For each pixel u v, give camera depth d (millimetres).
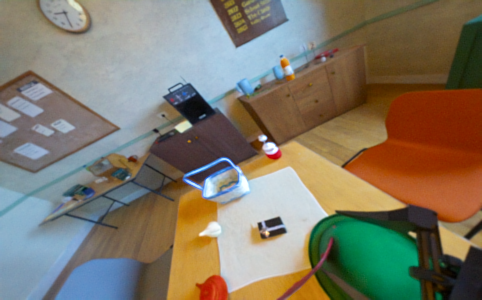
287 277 364
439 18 1296
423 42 1478
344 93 1668
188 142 1526
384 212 190
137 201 2281
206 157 1722
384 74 1980
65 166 1838
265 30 1534
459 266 129
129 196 2320
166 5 1282
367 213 198
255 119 1904
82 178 1980
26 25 1161
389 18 1554
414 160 698
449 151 661
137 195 2344
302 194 525
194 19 1375
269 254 418
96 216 2365
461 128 603
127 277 734
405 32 1531
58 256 1775
